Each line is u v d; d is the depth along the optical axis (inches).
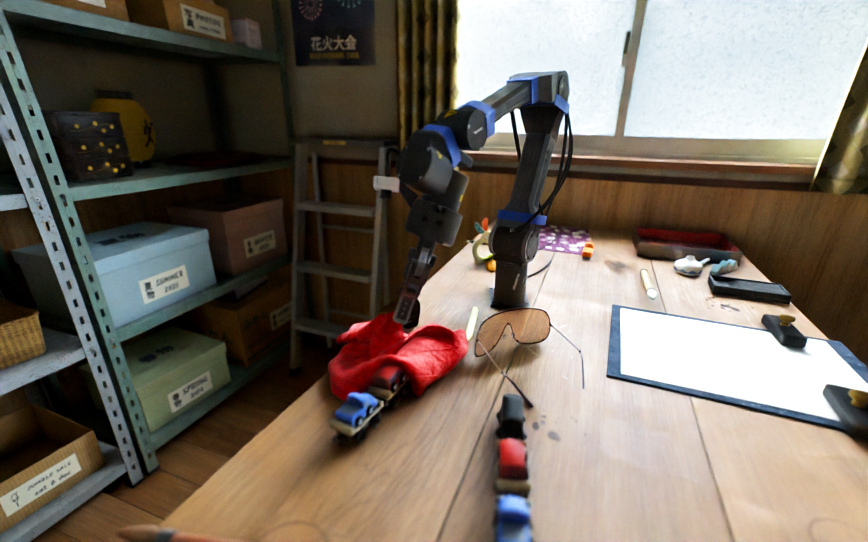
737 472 17.54
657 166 49.90
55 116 40.40
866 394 20.00
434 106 56.95
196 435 58.25
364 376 21.36
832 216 46.15
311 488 16.56
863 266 46.73
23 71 35.76
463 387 22.88
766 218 48.34
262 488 16.54
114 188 43.31
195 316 66.86
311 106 65.31
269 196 74.60
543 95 27.59
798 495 16.58
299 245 67.50
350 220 69.92
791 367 24.69
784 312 32.00
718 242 47.90
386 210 62.29
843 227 46.15
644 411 21.08
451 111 22.43
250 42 59.10
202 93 68.24
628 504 16.01
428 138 20.20
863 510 16.09
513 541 12.87
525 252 30.26
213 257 62.46
